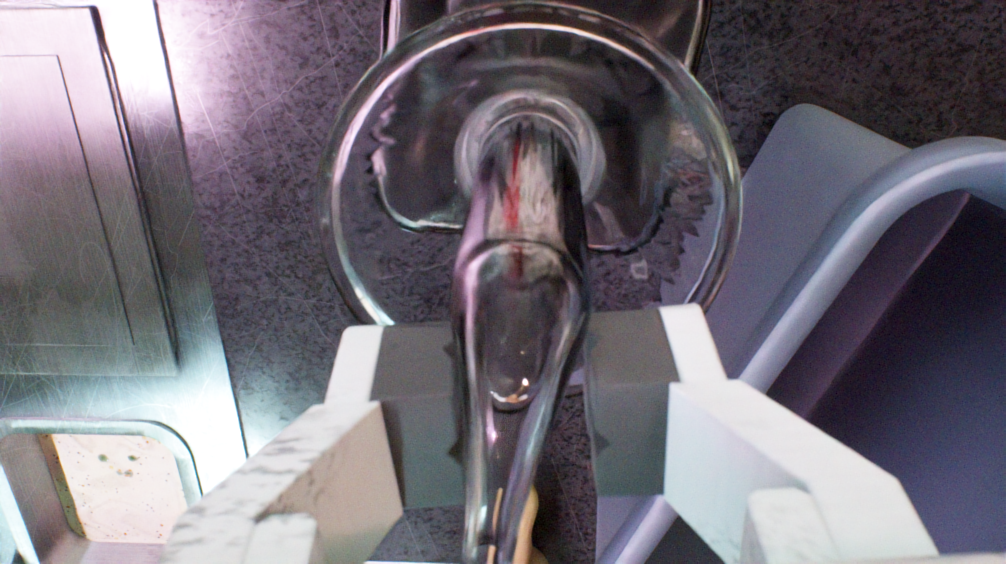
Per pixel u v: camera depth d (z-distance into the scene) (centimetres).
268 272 35.1
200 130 32.3
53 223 50.6
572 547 41.4
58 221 50.5
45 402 58.2
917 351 30.7
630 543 22.2
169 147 48.6
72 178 49.0
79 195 49.5
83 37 45.2
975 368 27.8
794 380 35.3
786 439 7.9
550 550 41.6
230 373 37.7
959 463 27.2
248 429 39.1
